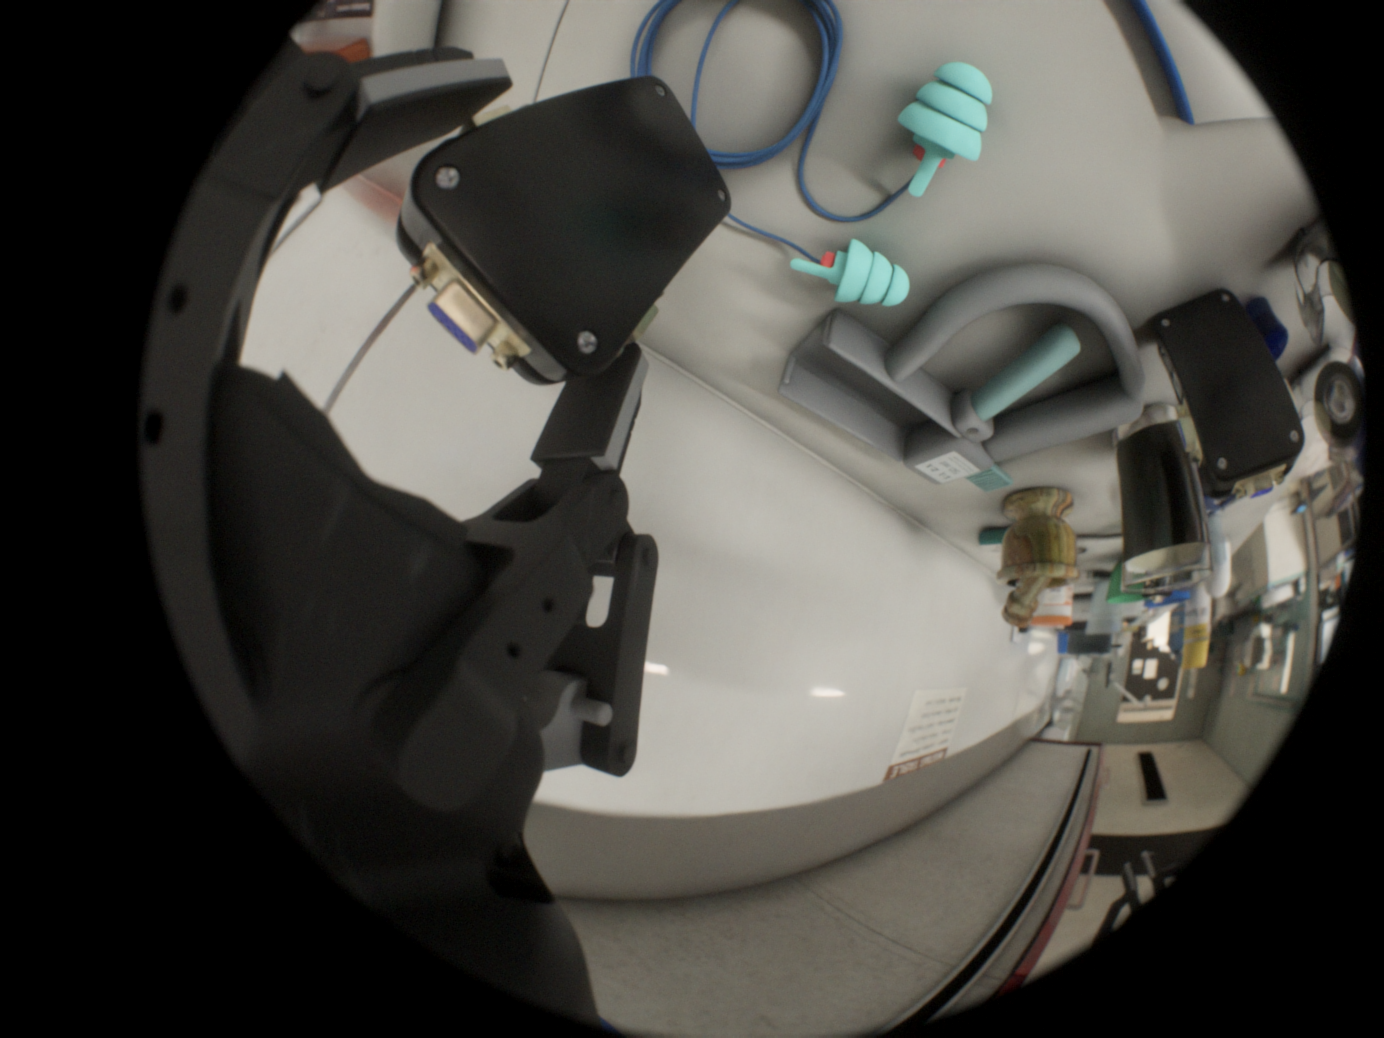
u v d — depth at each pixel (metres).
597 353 0.067
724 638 0.248
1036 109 0.057
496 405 0.197
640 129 0.069
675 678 0.218
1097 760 0.358
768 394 0.278
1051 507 0.250
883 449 0.235
